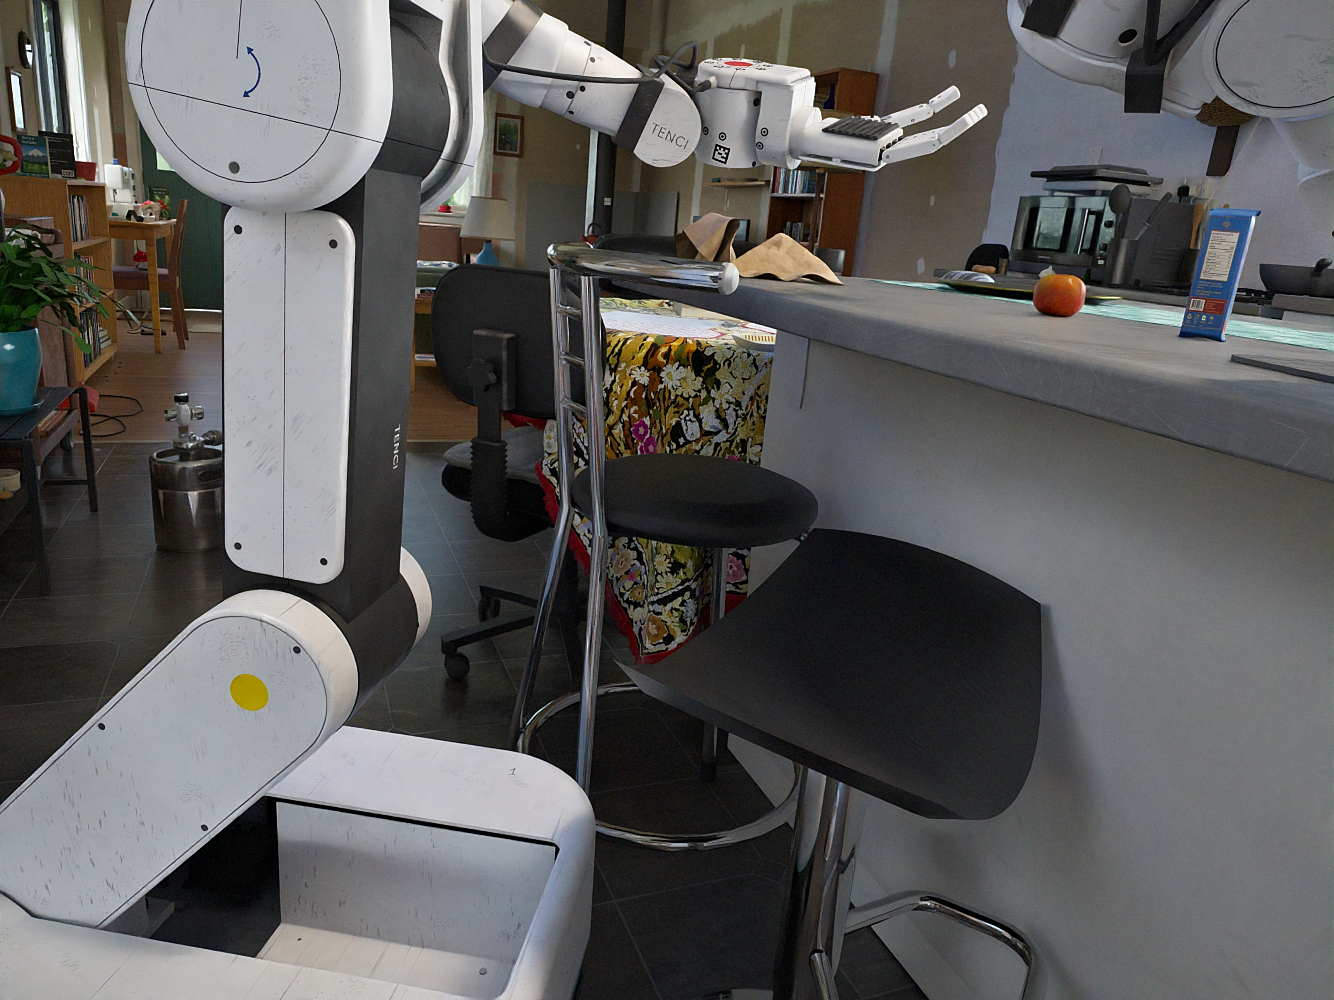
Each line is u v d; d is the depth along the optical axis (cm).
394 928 97.3
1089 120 373.4
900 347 78.1
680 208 762.0
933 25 460.8
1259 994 81.0
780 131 92.6
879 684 86.7
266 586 70.0
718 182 655.3
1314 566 75.6
